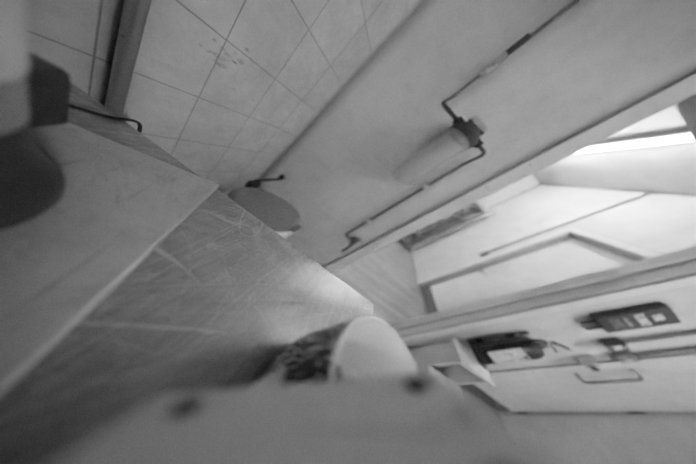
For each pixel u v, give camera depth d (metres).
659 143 1.381
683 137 1.254
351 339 0.159
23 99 0.078
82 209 0.120
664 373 1.096
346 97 0.696
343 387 0.056
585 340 1.083
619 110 0.575
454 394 0.053
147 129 0.381
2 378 0.069
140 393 0.093
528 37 0.494
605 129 0.592
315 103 0.659
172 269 0.140
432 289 2.602
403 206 0.875
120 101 0.296
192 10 0.270
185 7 0.263
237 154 0.644
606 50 0.520
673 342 0.973
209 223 0.190
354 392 0.053
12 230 0.095
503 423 1.671
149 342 0.107
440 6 0.537
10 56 0.064
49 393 0.078
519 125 0.640
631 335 1.002
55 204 0.113
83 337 0.093
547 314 1.039
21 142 0.086
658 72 0.522
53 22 0.211
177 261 0.146
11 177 0.087
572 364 1.203
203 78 0.360
